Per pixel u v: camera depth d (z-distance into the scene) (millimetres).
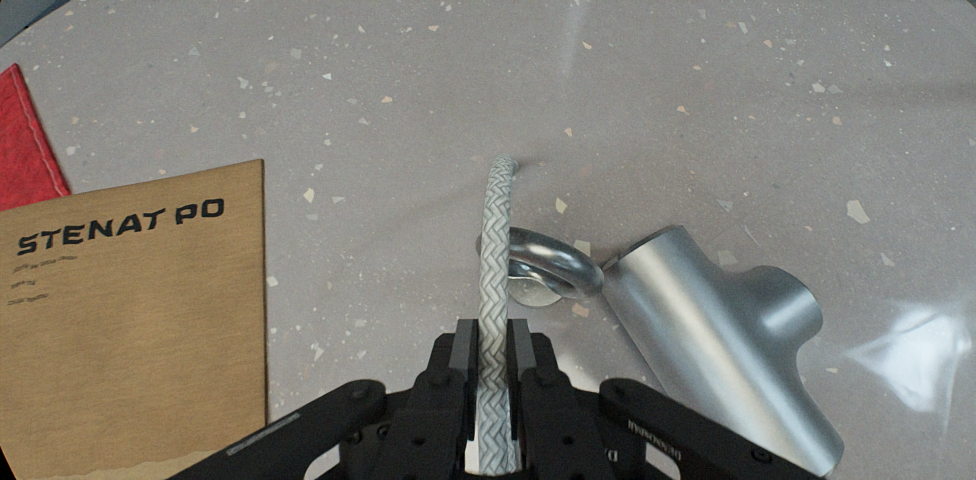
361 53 337
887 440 231
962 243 263
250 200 297
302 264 283
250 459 78
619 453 97
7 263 287
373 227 289
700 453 80
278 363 263
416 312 269
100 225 294
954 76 301
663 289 210
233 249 286
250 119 323
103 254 286
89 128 330
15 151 322
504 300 142
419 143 308
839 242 267
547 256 176
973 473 221
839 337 249
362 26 346
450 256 279
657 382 247
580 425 80
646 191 286
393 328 266
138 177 312
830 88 303
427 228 286
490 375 141
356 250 284
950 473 223
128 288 277
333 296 275
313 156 309
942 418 232
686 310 205
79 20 369
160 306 273
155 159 317
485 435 139
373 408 96
